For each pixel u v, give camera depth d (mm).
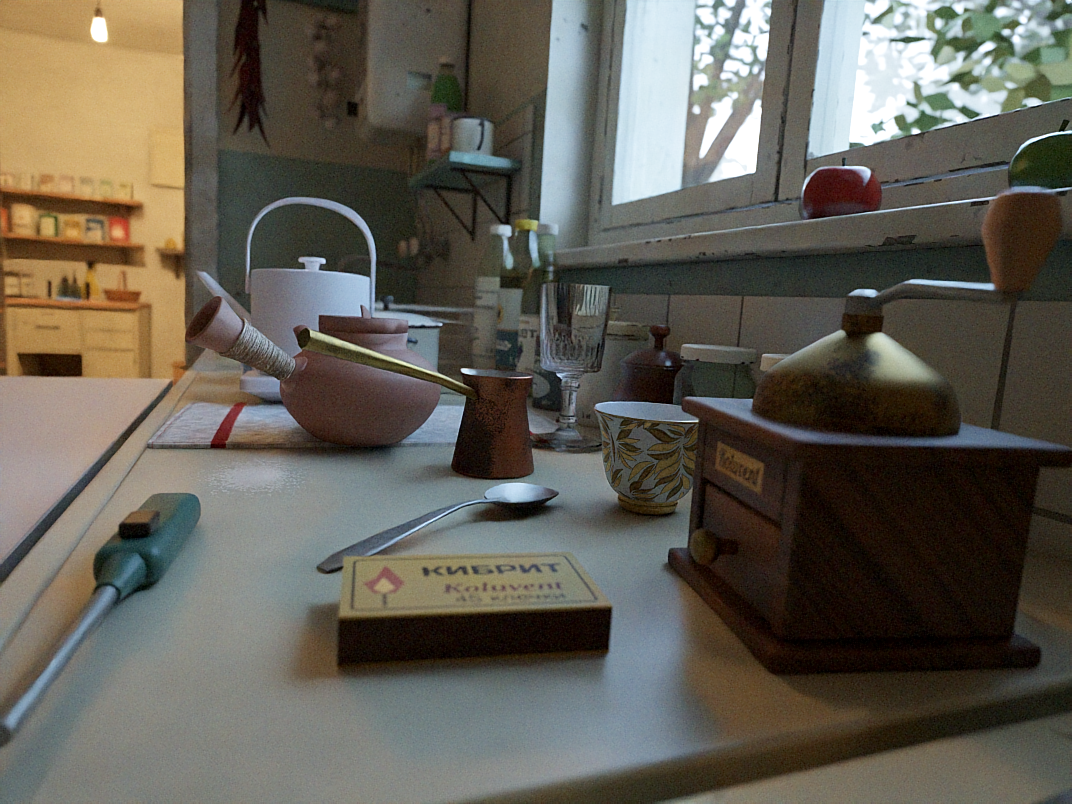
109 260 5061
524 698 260
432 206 2161
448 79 1646
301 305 841
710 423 357
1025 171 485
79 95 4854
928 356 556
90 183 4841
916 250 578
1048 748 234
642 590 366
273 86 2141
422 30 1753
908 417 299
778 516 301
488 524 460
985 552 303
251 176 2156
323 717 241
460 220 1715
